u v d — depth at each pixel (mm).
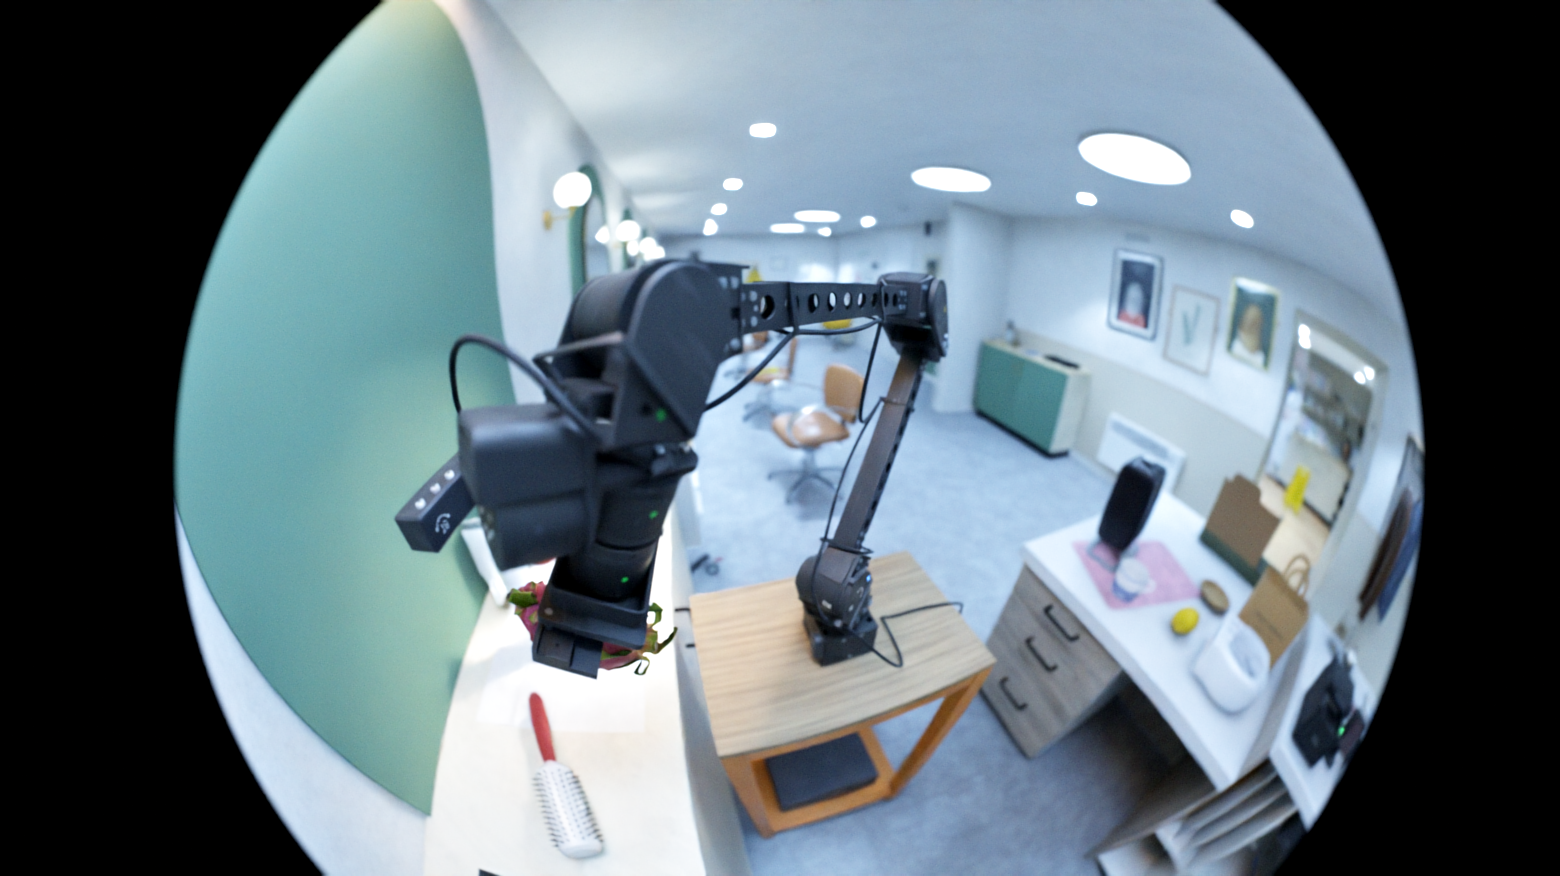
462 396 593
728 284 188
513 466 126
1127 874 381
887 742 1164
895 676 531
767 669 547
